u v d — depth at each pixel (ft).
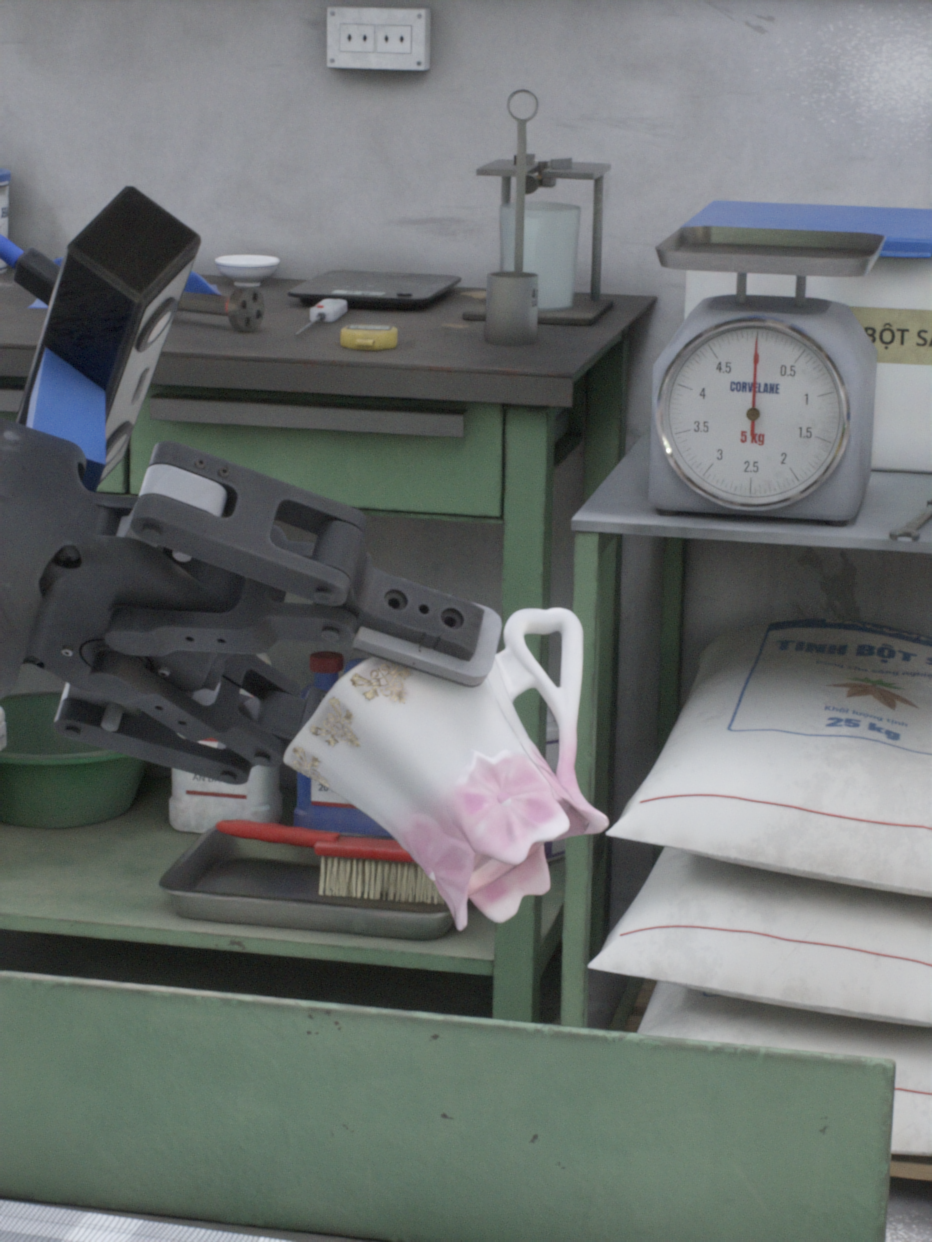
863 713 9.983
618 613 11.762
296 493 2.463
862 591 11.646
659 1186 3.346
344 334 10.068
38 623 2.589
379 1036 3.376
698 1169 3.331
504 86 11.459
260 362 9.884
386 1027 3.371
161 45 11.715
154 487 2.422
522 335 10.195
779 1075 3.282
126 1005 3.436
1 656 2.509
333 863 11.041
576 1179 3.367
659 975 9.680
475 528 11.927
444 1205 3.411
